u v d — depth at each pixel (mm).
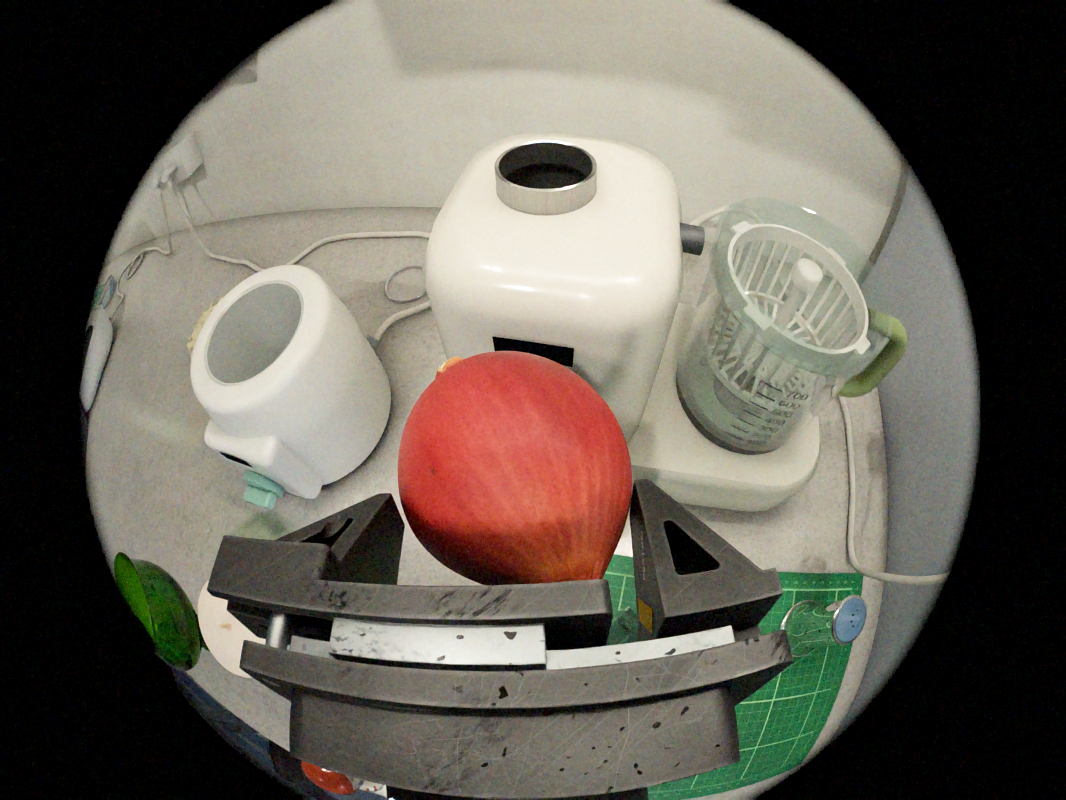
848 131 276
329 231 530
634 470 310
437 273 200
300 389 271
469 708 61
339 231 527
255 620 83
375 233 509
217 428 282
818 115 282
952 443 229
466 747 58
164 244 597
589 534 113
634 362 216
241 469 318
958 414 221
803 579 314
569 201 196
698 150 385
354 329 323
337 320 296
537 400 118
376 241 511
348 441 335
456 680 65
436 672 66
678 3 224
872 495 342
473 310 198
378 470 379
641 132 385
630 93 346
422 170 481
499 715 63
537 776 53
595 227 197
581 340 196
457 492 112
